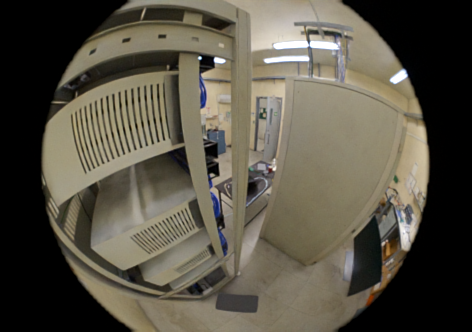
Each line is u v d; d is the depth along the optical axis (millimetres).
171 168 430
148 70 372
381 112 261
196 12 80
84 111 60
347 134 516
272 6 435
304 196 910
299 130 772
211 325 413
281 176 1032
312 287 760
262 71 3190
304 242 1032
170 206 263
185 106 173
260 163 2312
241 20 129
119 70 240
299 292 759
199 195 266
